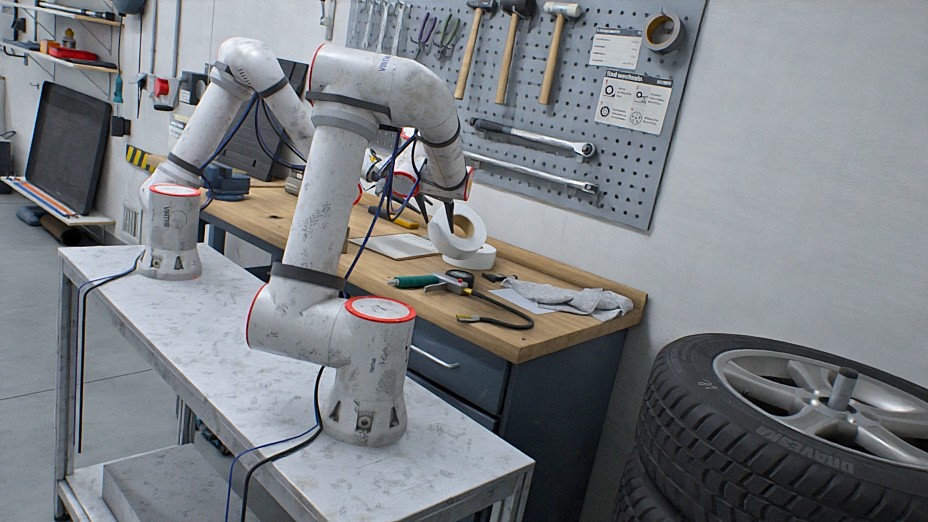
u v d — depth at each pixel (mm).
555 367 1615
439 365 1600
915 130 1448
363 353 1050
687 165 1776
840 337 1576
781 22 1600
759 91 1645
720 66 1700
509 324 1520
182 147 1717
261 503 2132
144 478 1758
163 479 1769
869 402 1394
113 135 3783
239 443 1060
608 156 1907
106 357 2865
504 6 2019
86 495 1803
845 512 966
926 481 981
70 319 1751
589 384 1797
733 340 1487
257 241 2089
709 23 1709
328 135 1102
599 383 1846
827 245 1577
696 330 1799
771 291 1667
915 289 1473
